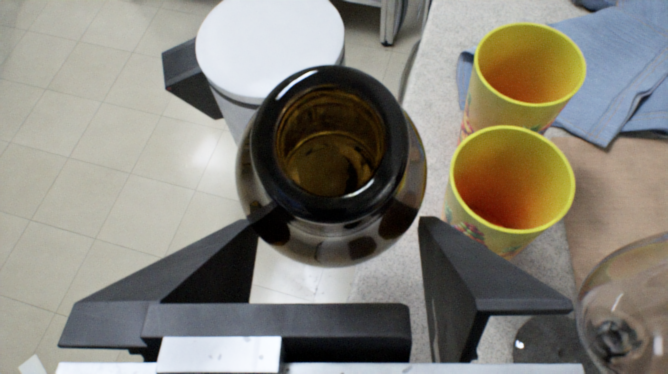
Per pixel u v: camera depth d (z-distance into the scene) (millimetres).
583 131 470
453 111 498
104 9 1894
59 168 1579
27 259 1443
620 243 425
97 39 1825
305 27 978
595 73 498
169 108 1661
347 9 1816
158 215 1482
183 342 92
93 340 98
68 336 99
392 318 92
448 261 129
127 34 1827
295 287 1357
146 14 1868
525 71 420
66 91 1721
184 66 981
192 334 92
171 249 1430
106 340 98
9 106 1706
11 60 1803
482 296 100
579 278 412
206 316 95
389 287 421
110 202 1512
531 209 381
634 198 442
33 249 1457
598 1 531
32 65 1786
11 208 1524
